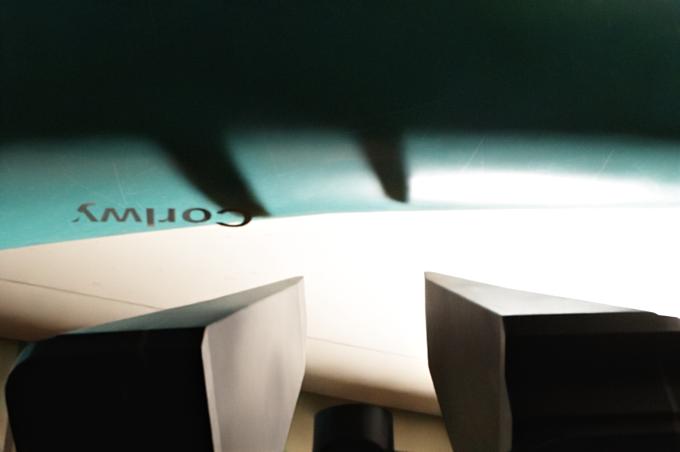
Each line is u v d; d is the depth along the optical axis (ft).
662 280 1.323
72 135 0.636
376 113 0.678
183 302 1.416
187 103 0.644
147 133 0.649
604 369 0.549
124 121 0.640
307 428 1.692
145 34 0.620
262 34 0.639
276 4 0.637
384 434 0.487
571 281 1.336
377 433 0.482
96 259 1.311
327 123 0.675
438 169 0.716
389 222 1.222
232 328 0.593
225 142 0.666
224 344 0.580
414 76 0.670
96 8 0.609
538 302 0.598
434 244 1.265
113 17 0.613
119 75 0.625
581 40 0.685
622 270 1.305
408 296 1.387
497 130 0.700
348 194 0.728
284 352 0.709
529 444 0.520
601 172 0.740
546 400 0.530
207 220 0.709
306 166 0.695
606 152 0.726
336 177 0.709
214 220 0.739
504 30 0.673
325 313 1.438
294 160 0.689
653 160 0.737
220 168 0.680
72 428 0.550
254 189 0.704
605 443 0.516
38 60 0.608
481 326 0.598
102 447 0.556
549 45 0.681
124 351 0.531
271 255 1.297
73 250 1.290
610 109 0.705
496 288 0.669
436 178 0.724
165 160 0.665
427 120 0.687
